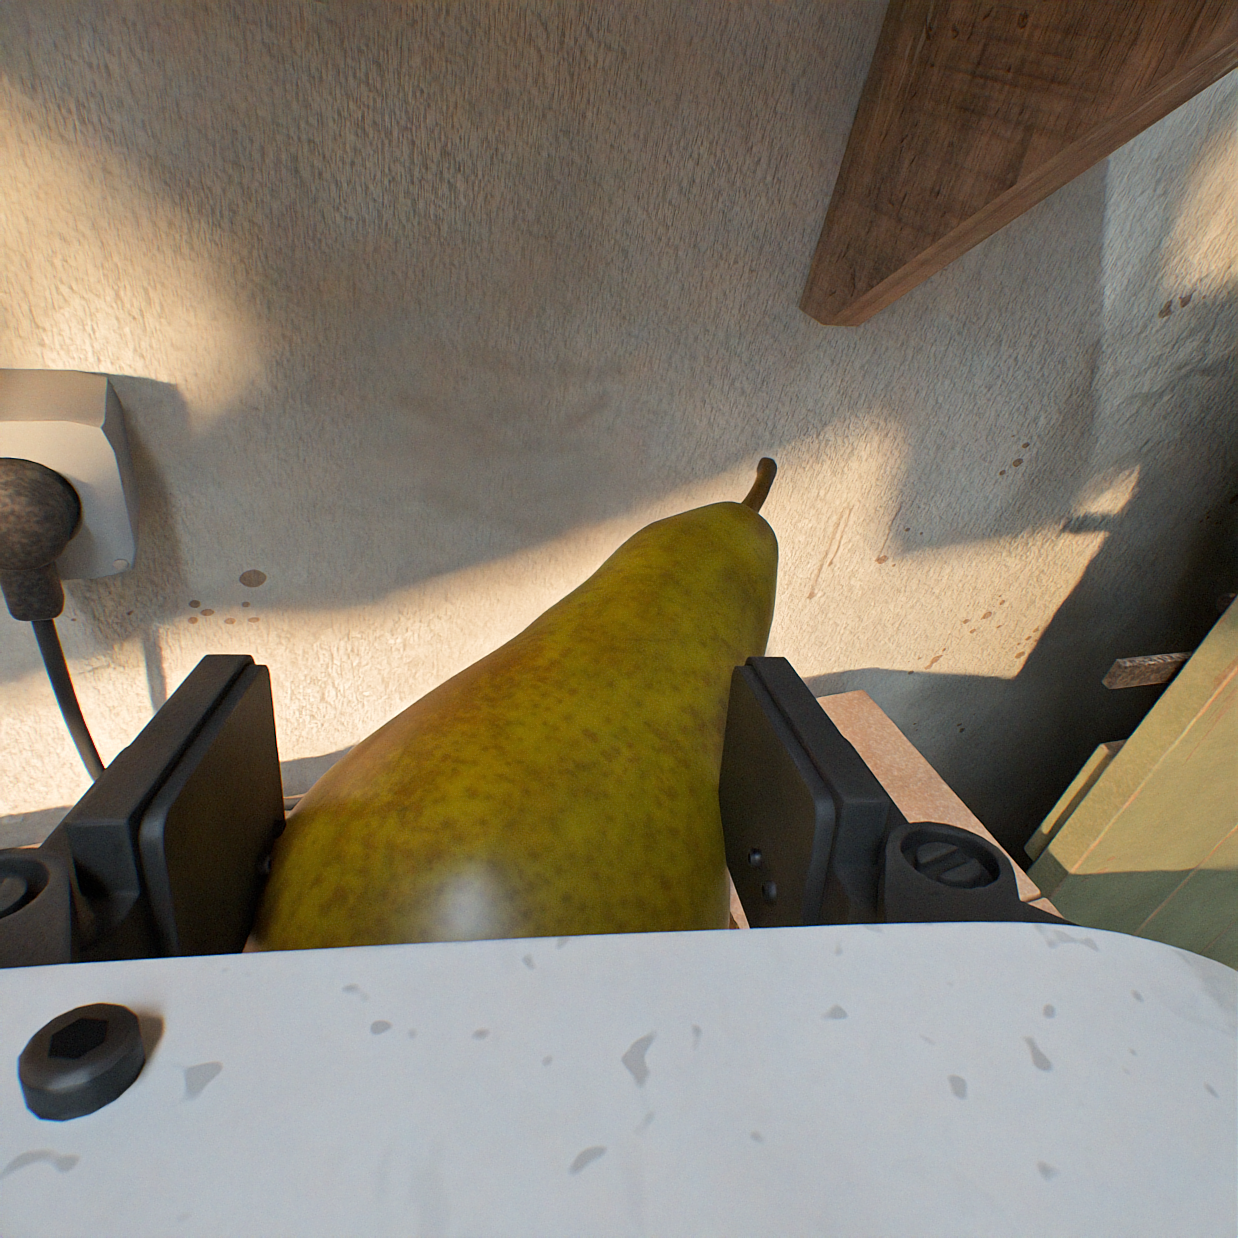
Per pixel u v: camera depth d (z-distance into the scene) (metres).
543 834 0.105
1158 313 0.556
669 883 0.110
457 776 0.109
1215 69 0.264
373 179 0.322
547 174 0.346
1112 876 0.575
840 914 0.086
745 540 0.161
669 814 0.115
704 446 0.468
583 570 0.489
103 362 0.323
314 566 0.415
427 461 0.405
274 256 0.324
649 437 0.449
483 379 0.390
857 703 0.628
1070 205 0.469
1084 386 0.571
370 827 0.105
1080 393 0.574
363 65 0.298
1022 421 0.567
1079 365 0.555
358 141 0.312
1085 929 0.053
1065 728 0.917
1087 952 0.051
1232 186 0.511
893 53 0.360
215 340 0.334
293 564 0.409
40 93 0.269
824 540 0.560
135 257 0.306
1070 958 0.050
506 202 0.346
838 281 0.407
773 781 0.102
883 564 0.602
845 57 0.367
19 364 0.312
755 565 0.159
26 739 0.409
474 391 0.392
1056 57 0.294
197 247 0.312
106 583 0.377
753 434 0.478
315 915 0.100
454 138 0.324
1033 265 0.485
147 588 0.386
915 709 0.753
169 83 0.280
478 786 0.108
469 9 0.301
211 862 0.091
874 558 0.593
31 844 0.449
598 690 0.124
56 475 0.304
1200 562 0.803
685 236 0.387
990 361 0.519
